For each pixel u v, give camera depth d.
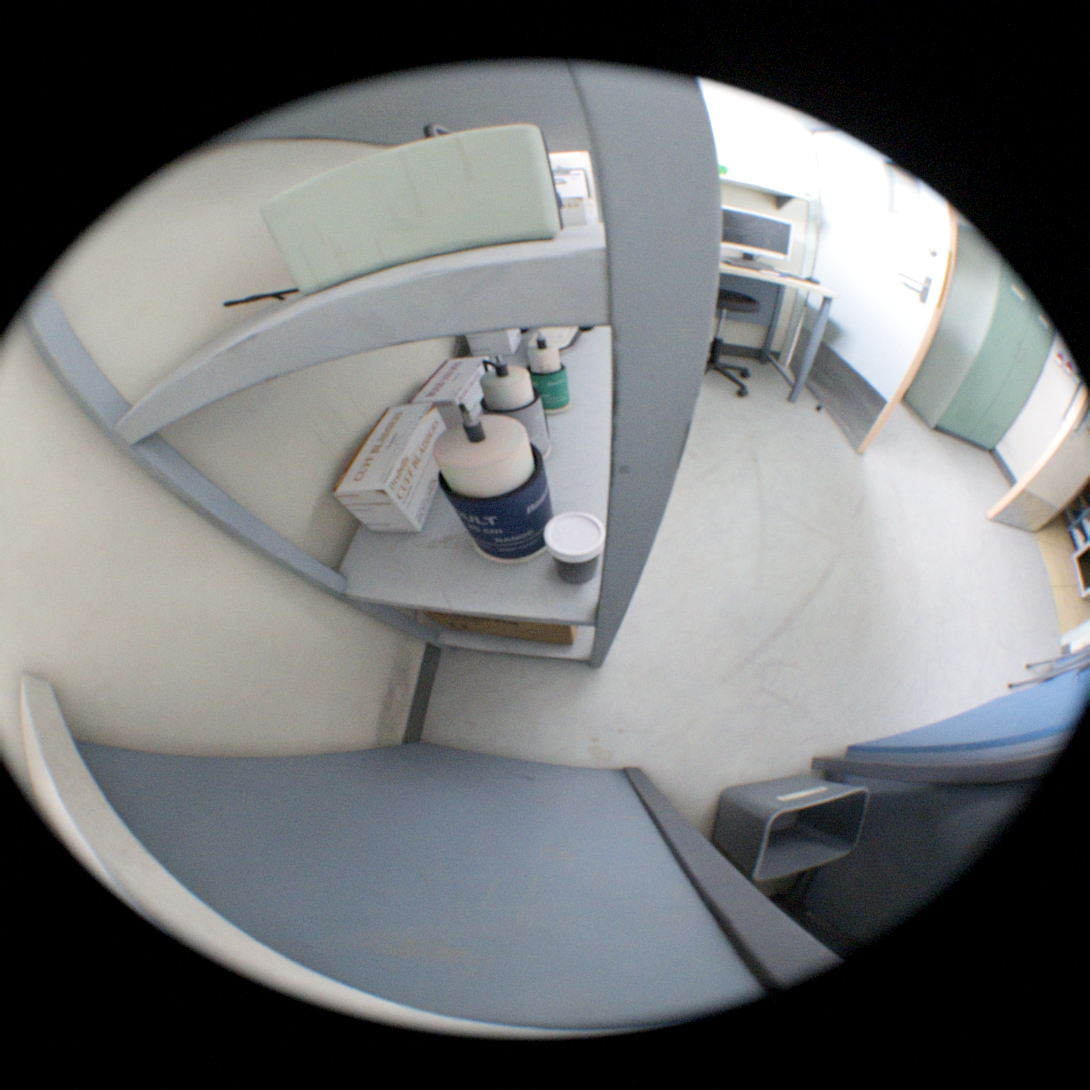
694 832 0.251
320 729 0.452
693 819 0.576
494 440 0.316
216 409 0.264
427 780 0.435
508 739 0.774
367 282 0.091
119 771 0.086
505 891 0.142
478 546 0.472
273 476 0.374
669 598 0.928
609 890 0.146
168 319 0.149
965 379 0.695
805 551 0.932
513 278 0.072
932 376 0.984
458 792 0.402
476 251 0.103
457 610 0.443
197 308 0.176
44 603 0.085
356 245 0.103
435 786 0.411
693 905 0.104
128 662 0.172
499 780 0.510
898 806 0.234
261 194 0.117
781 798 0.431
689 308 0.071
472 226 0.102
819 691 0.695
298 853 0.126
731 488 1.104
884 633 0.725
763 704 0.717
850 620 0.780
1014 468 0.738
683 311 0.073
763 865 0.326
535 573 0.455
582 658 0.741
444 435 0.332
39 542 0.083
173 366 0.187
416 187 0.074
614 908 0.116
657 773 0.672
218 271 0.167
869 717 0.602
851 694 0.661
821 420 1.265
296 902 0.064
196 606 0.270
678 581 0.951
